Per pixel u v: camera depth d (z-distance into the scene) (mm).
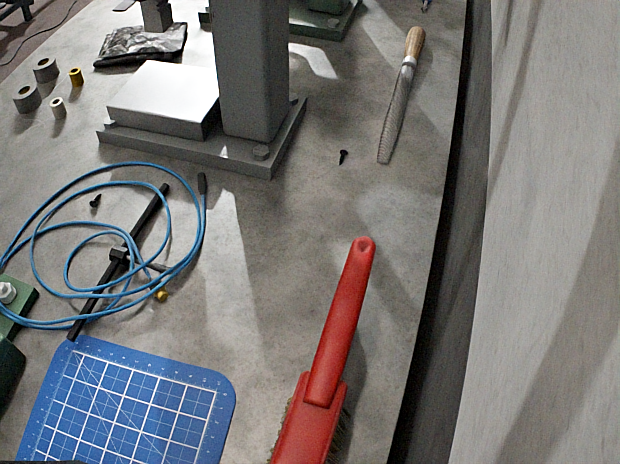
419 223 506
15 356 383
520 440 143
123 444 358
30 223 495
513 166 270
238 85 483
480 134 441
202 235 486
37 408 368
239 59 456
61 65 686
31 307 432
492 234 289
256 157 524
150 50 668
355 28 743
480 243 322
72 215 503
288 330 430
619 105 124
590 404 103
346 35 728
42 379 389
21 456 339
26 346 407
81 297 425
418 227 503
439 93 644
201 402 385
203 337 424
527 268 196
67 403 375
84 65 681
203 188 517
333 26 702
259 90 480
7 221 496
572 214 155
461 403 247
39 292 443
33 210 506
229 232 493
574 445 103
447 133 594
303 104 590
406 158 564
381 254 482
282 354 416
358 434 375
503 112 337
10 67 2207
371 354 418
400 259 478
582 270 134
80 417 368
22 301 422
